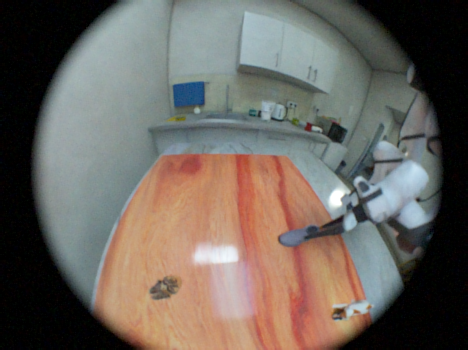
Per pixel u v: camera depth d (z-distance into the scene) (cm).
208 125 75.5
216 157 59.5
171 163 51.5
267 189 42.7
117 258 11.1
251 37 45.5
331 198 39.2
